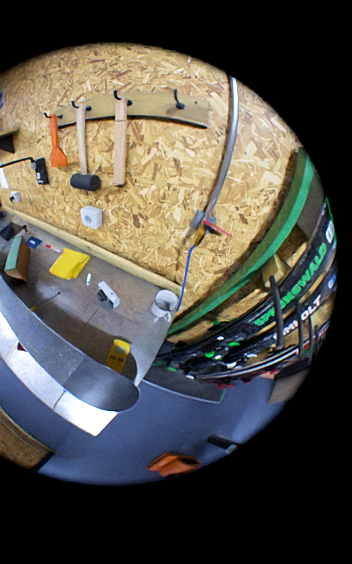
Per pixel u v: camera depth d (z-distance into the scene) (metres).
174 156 0.252
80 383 0.248
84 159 0.329
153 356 0.409
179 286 0.528
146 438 0.486
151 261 0.572
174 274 0.544
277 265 0.155
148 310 0.526
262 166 0.118
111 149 0.319
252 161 0.131
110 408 0.215
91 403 0.215
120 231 0.553
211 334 0.391
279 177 0.094
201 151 0.203
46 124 0.308
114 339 0.454
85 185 0.372
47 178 0.536
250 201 0.201
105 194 0.461
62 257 0.684
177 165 0.266
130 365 0.391
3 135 0.323
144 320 0.500
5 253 0.723
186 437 0.387
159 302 0.544
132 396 0.248
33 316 0.360
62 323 0.485
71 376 0.259
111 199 0.464
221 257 0.361
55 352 0.298
